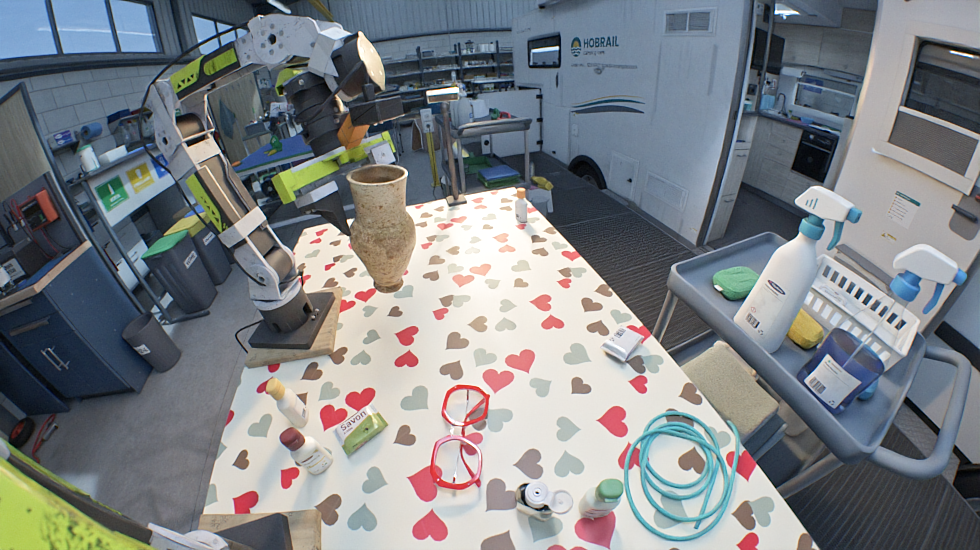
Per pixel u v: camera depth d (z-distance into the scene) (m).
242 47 0.251
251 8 5.827
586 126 3.149
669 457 0.317
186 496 0.810
